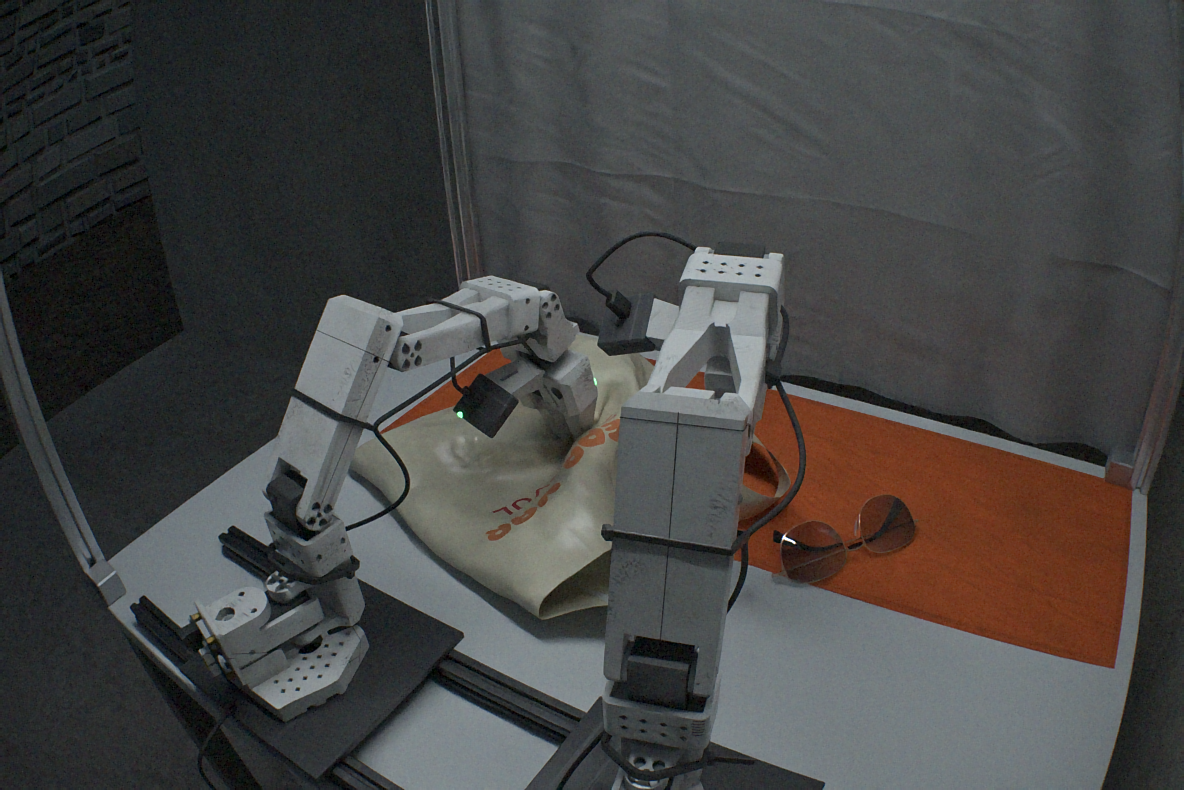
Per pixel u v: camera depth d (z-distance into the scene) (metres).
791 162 0.766
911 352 0.795
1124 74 0.530
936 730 0.483
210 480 2.289
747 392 0.378
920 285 0.756
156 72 2.511
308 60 2.106
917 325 0.778
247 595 0.498
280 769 0.505
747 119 0.762
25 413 0.541
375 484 0.723
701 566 0.350
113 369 3.441
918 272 0.751
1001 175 0.659
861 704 0.514
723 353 0.434
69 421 2.628
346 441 0.490
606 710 0.382
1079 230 0.628
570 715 0.507
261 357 2.940
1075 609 0.551
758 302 0.427
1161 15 0.444
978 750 0.460
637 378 0.729
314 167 2.302
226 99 2.369
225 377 2.827
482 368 0.936
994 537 0.639
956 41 0.616
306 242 2.485
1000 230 0.687
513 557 0.607
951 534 0.649
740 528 0.681
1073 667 0.501
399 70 1.966
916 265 0.749
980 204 0.680
